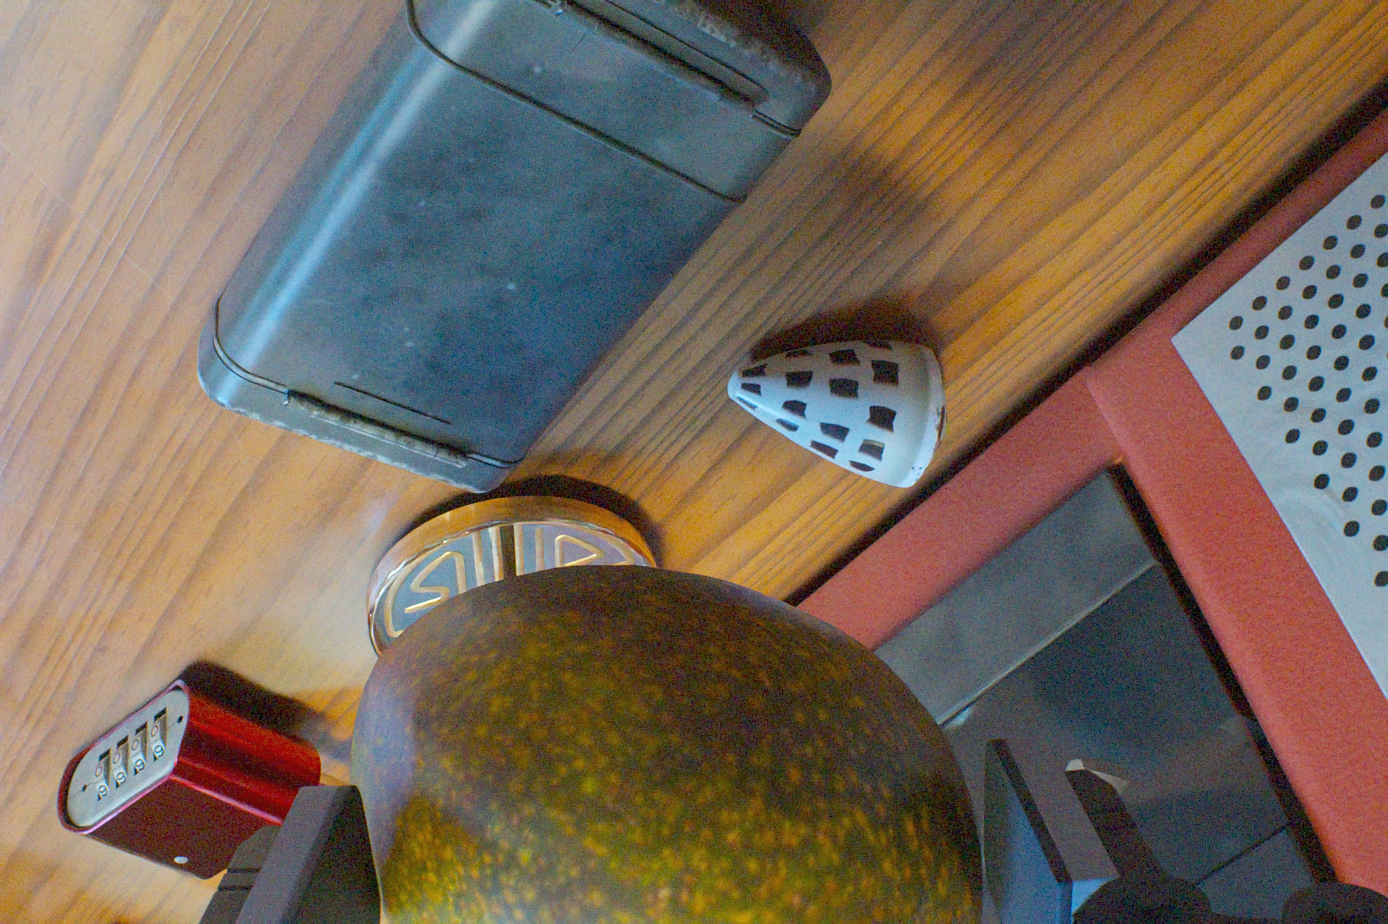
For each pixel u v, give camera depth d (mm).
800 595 320
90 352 229
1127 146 244
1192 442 247
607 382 260
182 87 198
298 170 214
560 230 208
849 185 239
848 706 170
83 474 249
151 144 204
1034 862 152
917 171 239
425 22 183
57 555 262
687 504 289
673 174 204
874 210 244
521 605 181
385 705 187
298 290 206
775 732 162
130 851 299
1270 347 239
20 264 213
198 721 283
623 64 189
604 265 215
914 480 262
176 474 254
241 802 293
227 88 200
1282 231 246
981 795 284
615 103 194
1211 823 243
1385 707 203
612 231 210
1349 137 252
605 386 261
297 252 202
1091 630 278
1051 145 241
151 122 201
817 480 292
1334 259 234
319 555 278
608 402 264
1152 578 246
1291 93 242
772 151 206
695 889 152
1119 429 260
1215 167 252
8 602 268
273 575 279
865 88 225
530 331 221
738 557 305
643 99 194
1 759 305
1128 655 269
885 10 215
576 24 181
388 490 269
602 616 176
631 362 258
